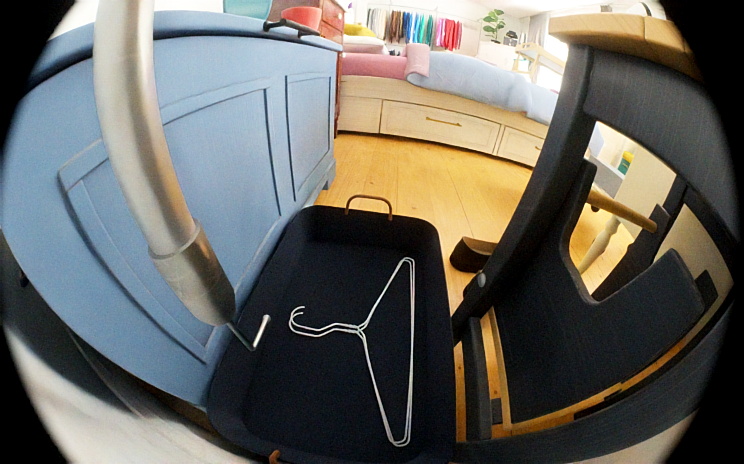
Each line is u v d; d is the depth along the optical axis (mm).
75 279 61
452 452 174
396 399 307
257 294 337
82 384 60
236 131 240
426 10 3409
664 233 134
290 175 446
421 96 1065
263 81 255
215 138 205
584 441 51
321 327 399
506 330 239
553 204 169
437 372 305
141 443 66
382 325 412
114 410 79
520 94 864
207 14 103
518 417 156
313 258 527
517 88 875
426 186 849
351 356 362
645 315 61
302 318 409
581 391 96
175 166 158
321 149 629
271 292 388
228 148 234
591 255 400
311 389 310
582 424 62
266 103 285
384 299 457
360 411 289
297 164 473
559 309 156
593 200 161
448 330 311
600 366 88
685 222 107
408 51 893
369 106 1143
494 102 948
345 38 999
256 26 178
